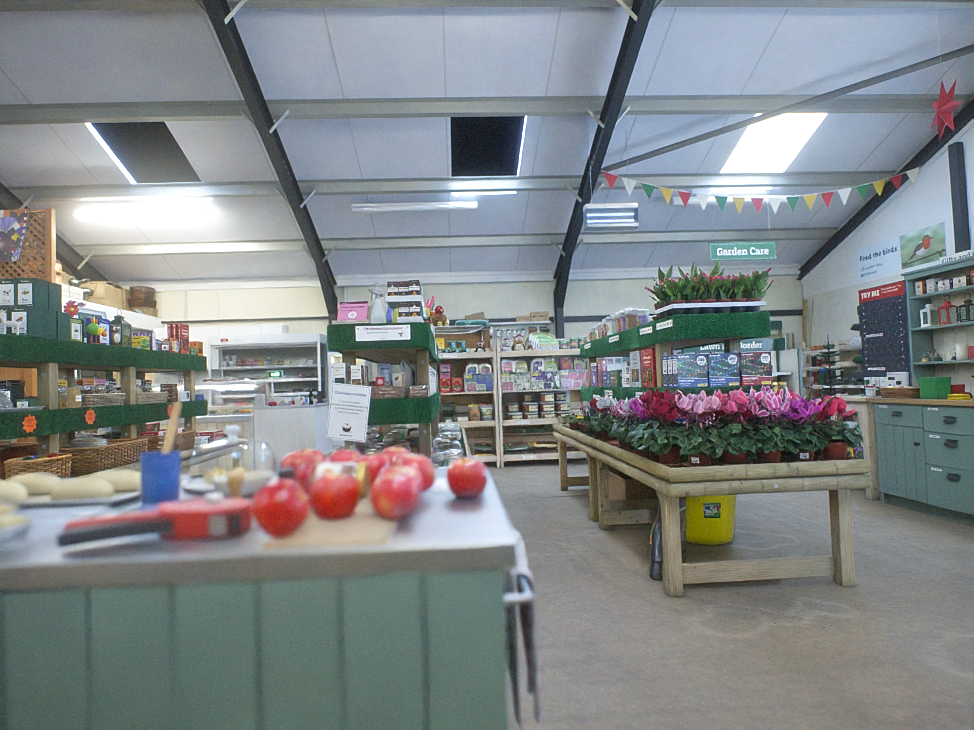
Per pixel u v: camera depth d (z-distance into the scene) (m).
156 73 5.919
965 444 3.617
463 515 0.880
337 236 8.731
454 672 0.721
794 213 8.757
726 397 2.677
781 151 7.587
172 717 0.703
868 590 2.652
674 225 8.900
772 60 6.149
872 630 2.242
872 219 8.431
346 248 8.826
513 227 8.744
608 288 10.007
